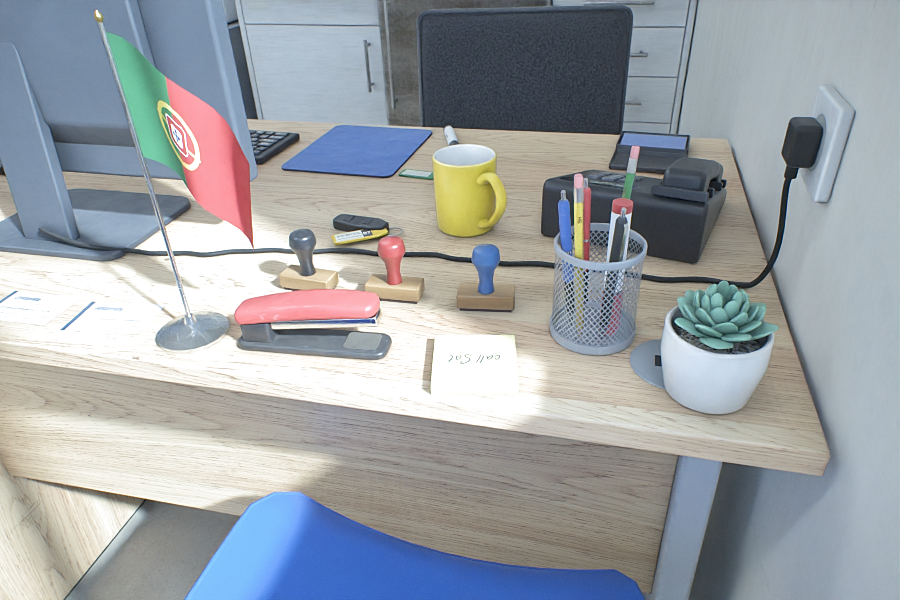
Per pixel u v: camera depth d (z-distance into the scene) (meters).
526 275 0.742
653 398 0.558
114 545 1.335
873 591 0.437
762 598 0.682
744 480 0.801
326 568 0.741
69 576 1.212
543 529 0.832
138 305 0.715
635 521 0.785
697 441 0.522
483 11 1.306
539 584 0.717
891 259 0.457
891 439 0.431
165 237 0.607
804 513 0.580
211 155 0.553
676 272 0.736
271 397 0.825
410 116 2.267
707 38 1.623
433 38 1.331
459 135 1.170
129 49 0.519
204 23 0.683
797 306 0.658
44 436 0.986
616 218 0.567
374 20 2.167
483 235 0.831
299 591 0.717
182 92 0.523
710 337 0.510
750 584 0.732
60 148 0.812
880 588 0.427
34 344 0.659
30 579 1.128
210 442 0.901
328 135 1.182
